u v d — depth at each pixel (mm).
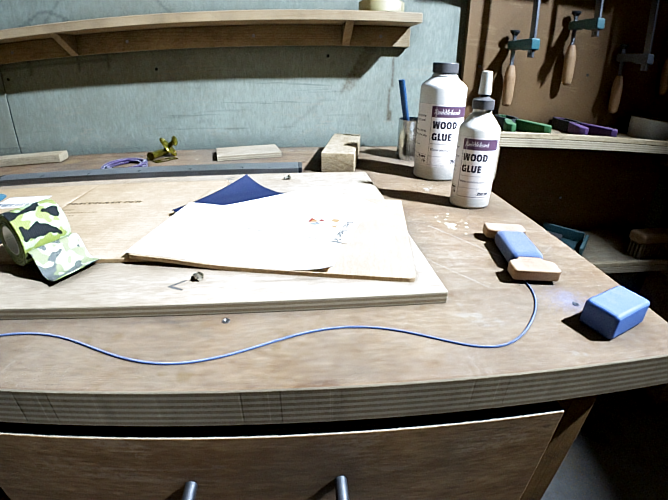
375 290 327
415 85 911
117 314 307
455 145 647
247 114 918
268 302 314
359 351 275
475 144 502
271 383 247
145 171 678
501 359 265
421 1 826
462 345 280
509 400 265
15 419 245
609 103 906
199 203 496
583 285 354
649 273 1164
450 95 604
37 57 797
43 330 290
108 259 368
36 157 826
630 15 831
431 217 514
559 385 263
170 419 250
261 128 935
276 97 905
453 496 319
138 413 246
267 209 490
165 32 802
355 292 324
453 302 331
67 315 303
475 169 516
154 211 488
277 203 510
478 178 521
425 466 293
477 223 496
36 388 235
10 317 300
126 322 303
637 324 292
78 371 251
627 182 1038
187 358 267
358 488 301
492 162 515
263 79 884
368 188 590
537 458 304
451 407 263
